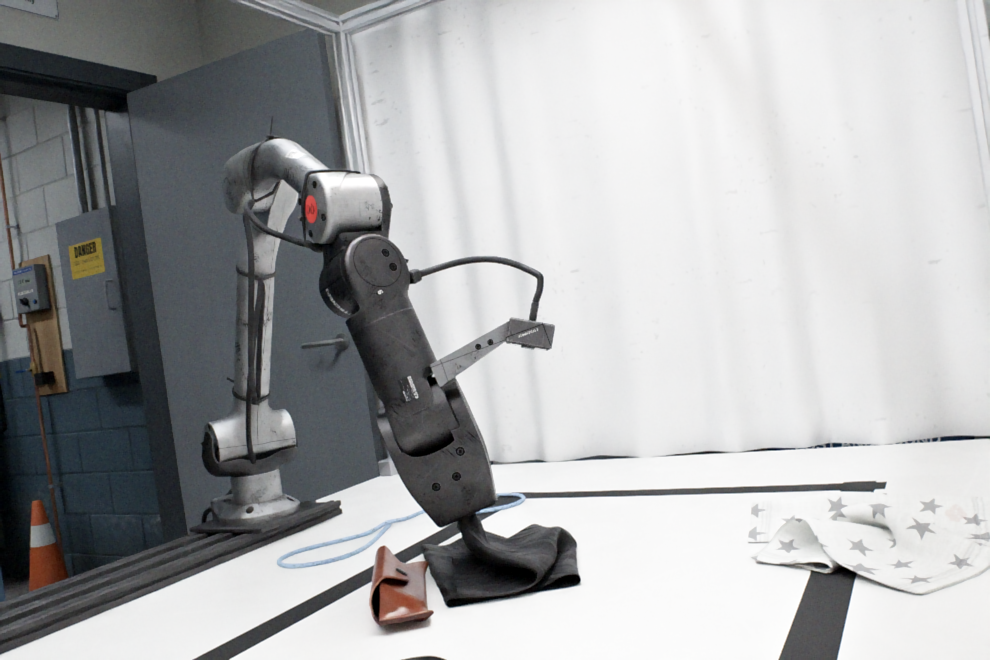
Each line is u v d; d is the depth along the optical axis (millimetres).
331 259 790
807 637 546
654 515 925
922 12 1073
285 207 976
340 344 2638
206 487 2929
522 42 1352
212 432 1071
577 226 1338
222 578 910
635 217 1276
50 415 4033
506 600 710
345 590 803
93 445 3872
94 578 926
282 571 906
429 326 1486
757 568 699
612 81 1281
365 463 2637
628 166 1277
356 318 763
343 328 2638
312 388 2705
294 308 2715
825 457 1094
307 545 1013
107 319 3548
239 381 1056
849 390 1155
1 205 4114
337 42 1477
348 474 2667
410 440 753
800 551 713
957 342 1093
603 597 684
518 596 717
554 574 740
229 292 2826
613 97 1281
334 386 2668
